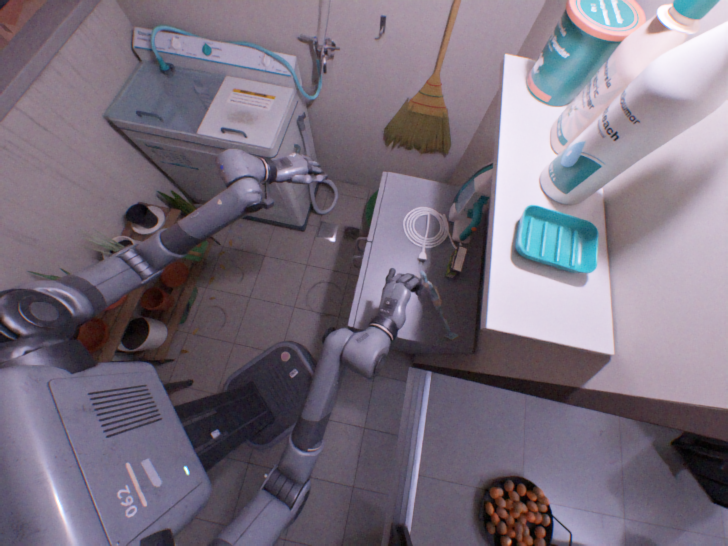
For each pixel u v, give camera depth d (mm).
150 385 459
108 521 283
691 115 271
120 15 1137
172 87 1332
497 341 708
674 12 297
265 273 1782
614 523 1450
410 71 1145
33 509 251
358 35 1055
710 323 277
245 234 1858
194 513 396
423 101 1226
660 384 311
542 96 499
